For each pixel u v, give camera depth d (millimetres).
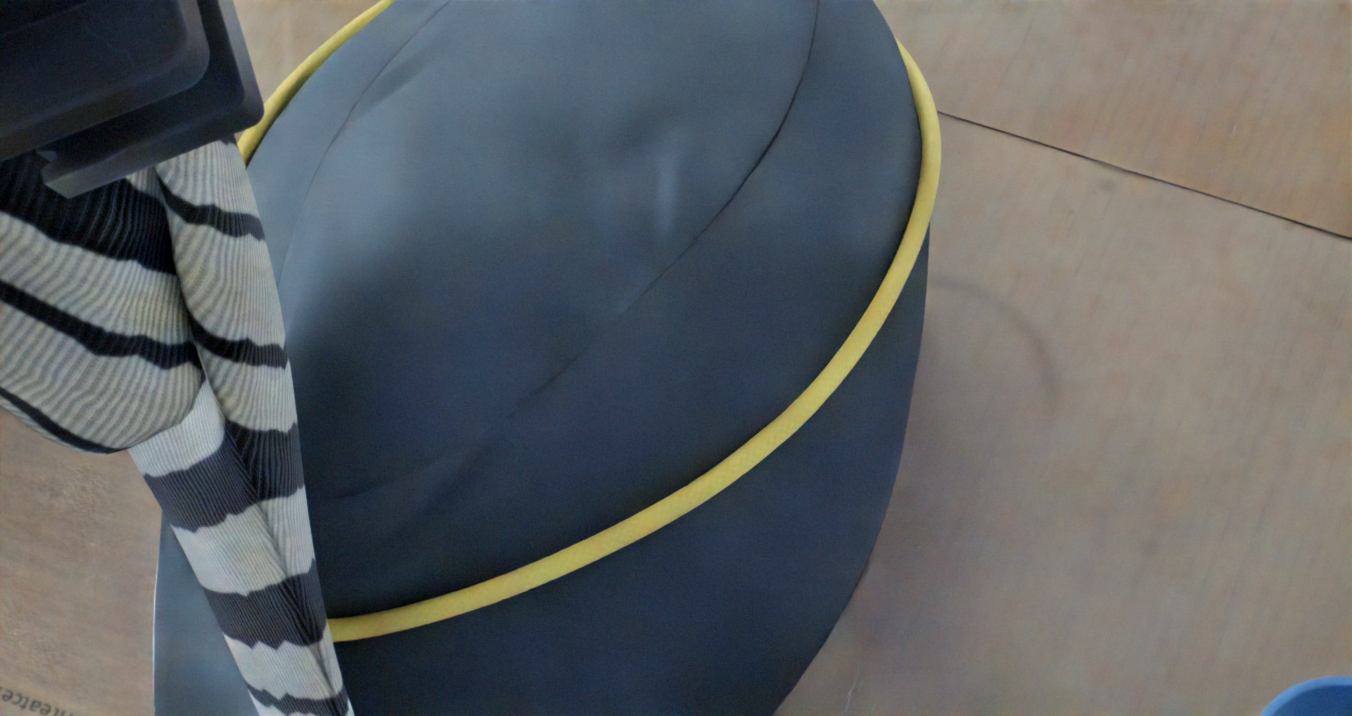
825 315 630
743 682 662
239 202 469
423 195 587
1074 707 694
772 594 652
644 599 622
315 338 579
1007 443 732
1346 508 722
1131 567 714
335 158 614
